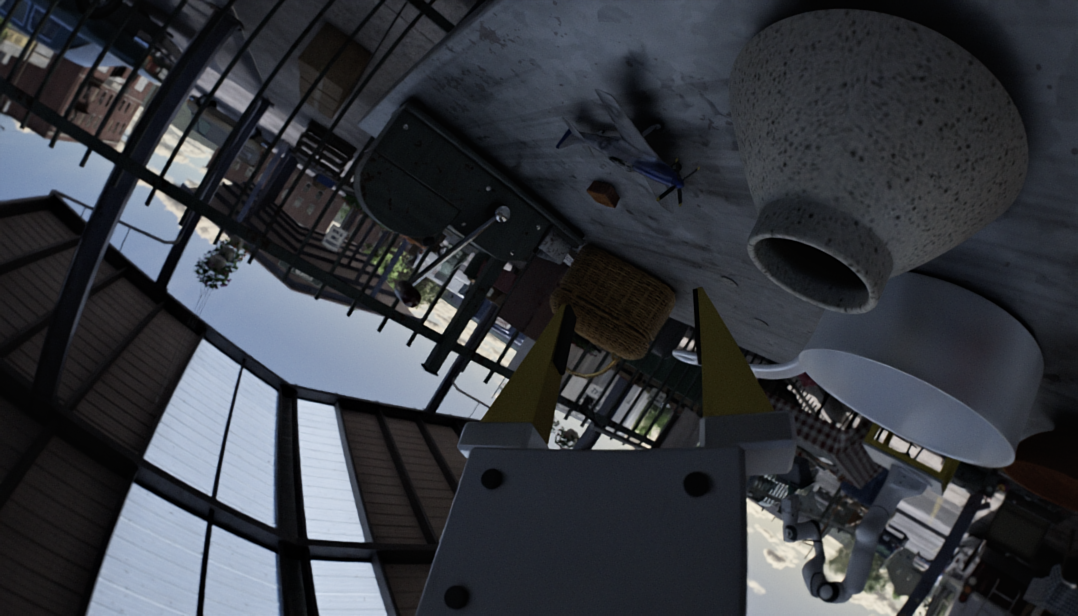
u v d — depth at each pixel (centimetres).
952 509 463.2
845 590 147.9
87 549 264.3
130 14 79.0
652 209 46.3
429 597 9.6
